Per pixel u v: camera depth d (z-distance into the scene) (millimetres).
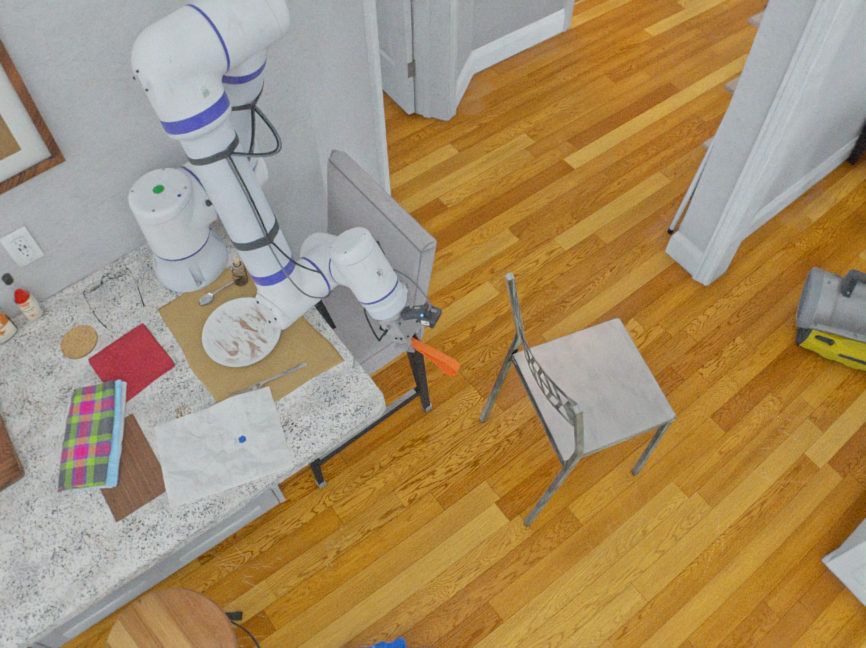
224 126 1237
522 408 2624
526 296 2902
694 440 2530
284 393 1653
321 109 2041
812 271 2569
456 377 2703
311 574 2303
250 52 1209
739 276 2934
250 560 2331
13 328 1746
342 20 1997
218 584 2287
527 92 3611
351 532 2381
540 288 2923
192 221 1680
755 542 2311
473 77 3687
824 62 1999
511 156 3351
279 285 1464
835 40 1935
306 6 1764
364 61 2249
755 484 2426
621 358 2188
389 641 2179
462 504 2427
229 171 1275
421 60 3250
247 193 1301
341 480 2485
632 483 2449
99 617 2095
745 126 2320
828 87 2438
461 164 3328
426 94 3395
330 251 1472
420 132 3457
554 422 2083
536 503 2421
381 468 2507
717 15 4000
